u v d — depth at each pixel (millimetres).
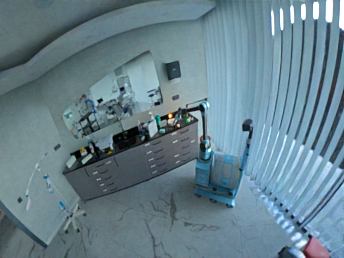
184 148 2192
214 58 1782
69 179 1826
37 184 1403
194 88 2318
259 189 1340
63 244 1370
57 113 1790
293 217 754
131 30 1649
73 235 1530
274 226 868
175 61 1936
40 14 567
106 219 1776
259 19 768
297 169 712
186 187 1965
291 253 363
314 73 394
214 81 2047
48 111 1705
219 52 1631
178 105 2375
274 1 510
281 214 910
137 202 1972
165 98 2252
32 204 1244
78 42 1245
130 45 1743
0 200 734
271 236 809
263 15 681
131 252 1277
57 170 1841
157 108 2289
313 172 941
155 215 1692
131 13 1127
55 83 1595
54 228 1542
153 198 1968
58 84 1620
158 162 2158
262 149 1253
